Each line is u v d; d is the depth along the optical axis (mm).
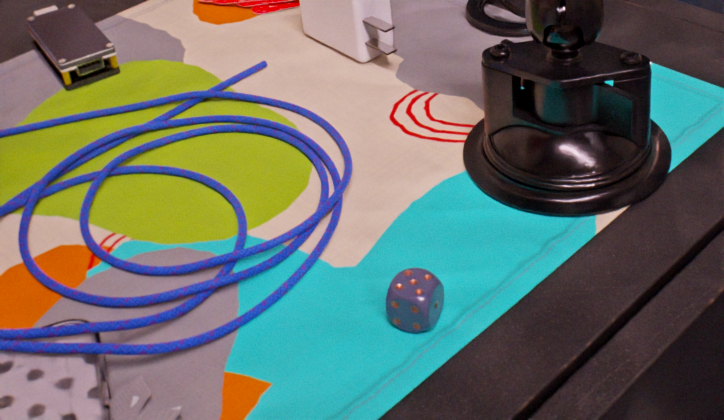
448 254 401
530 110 439
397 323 365
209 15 593
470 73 520
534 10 414
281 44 558
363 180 446
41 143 487
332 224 416
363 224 420
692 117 474
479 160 449
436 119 485
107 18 597
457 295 381
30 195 440
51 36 547
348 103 502
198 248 413
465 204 428
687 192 427
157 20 591
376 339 364
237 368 356
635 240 403
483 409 336
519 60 433
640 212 418
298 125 487
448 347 359
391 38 540
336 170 448
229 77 530
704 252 401
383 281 390
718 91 492
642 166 433
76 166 466
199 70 538
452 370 351
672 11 566
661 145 452
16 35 587
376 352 359
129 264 402
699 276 389
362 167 455
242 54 550
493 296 380
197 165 463
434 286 362
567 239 405
